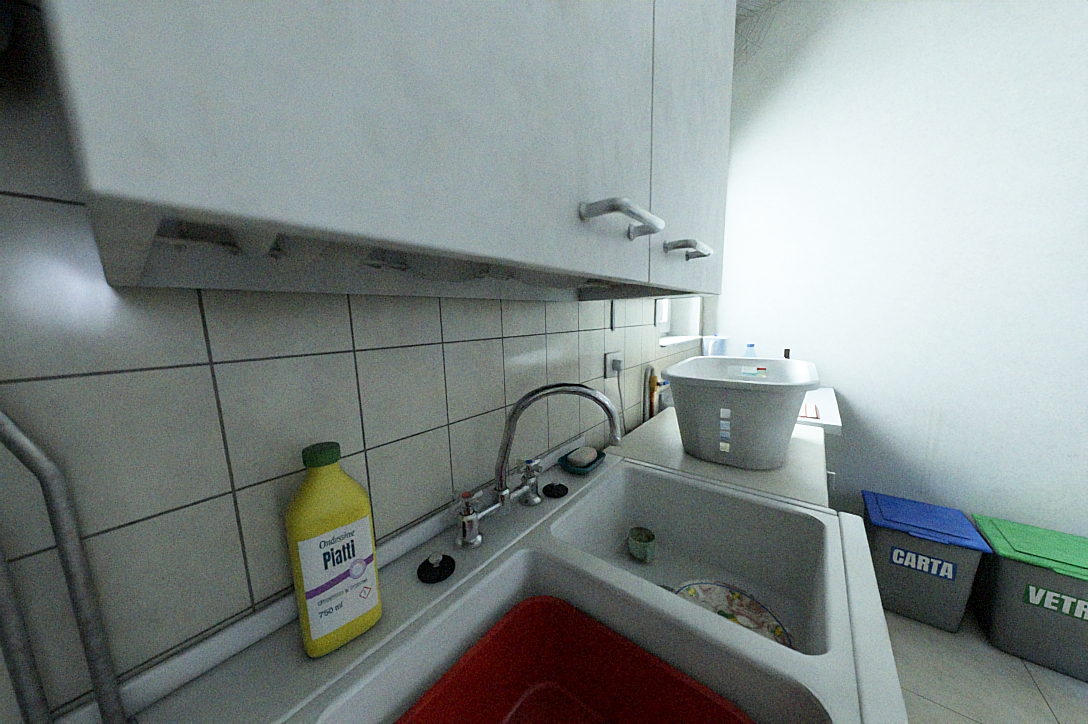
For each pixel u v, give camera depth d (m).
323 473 0.379
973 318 1.346
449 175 0.180
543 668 0.521
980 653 1.210
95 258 0.305
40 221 0.283
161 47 0.101
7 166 0.269
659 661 0.427
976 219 1.310
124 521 0.329
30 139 0.276
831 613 0.428
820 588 0.509
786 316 1.721
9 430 0.257
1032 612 1.150
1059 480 1.269
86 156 0.092
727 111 0.643
